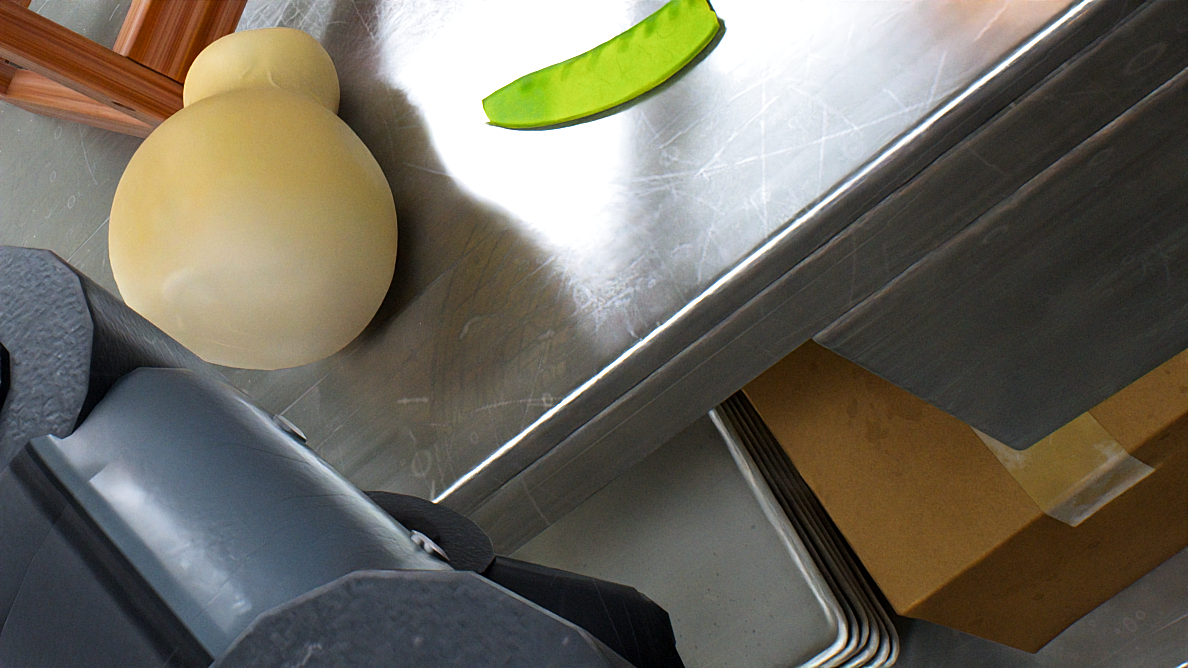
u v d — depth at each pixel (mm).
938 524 601
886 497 624
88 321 61
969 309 280
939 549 596
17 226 513
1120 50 229
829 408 665
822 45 258
